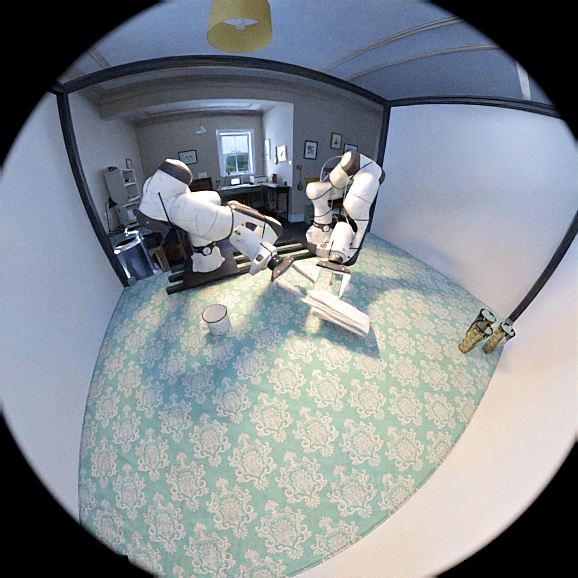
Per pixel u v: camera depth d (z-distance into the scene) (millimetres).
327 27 682
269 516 209
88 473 167
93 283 524
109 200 1439
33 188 192
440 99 517
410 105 699
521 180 394
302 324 649
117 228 1791
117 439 269
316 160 3188
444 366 483
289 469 295
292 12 519
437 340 572
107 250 645
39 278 246
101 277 590
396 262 1049
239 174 4253
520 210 449
